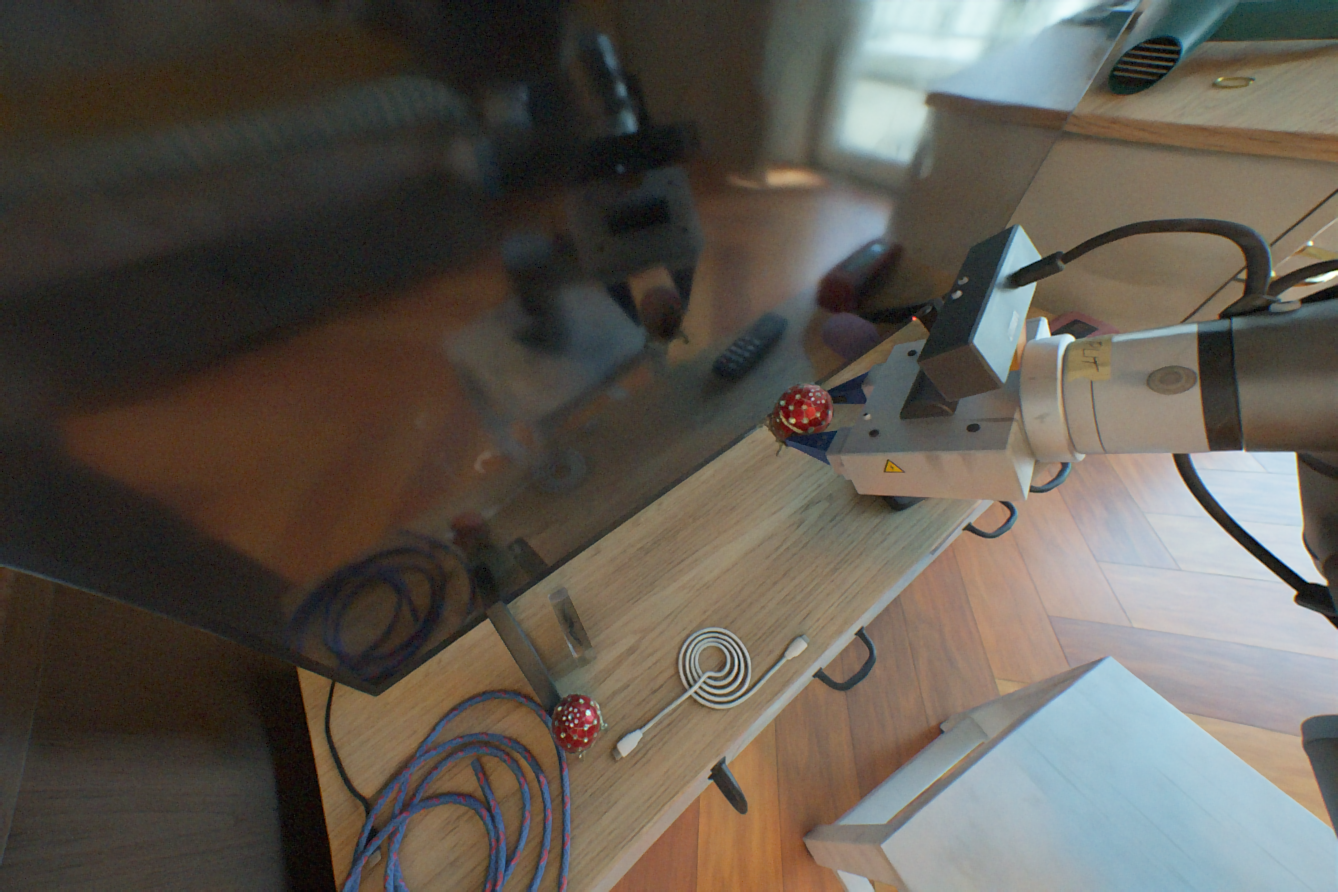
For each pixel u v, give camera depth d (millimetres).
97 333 181
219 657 494
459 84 199
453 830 421
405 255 225
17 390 180
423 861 411
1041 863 455
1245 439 219
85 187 160
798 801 818
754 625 506
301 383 231
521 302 277
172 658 443
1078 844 462
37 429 189
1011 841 464
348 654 372
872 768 838
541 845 409
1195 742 505
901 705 893
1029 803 479
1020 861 456
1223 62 702
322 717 486
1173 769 492
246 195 181
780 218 375
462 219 230
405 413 275
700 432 505
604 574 556
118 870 326
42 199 158
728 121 291
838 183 393
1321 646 926
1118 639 941
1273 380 207
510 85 210
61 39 145
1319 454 225
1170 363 226
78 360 183
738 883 764
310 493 269
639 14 226
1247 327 217
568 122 234
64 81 148
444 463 315
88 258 169
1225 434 222
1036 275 254
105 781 344
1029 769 495
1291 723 859
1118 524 1083
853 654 952
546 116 226
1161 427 231
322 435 253
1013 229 281
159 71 155
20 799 305
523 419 335
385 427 272
